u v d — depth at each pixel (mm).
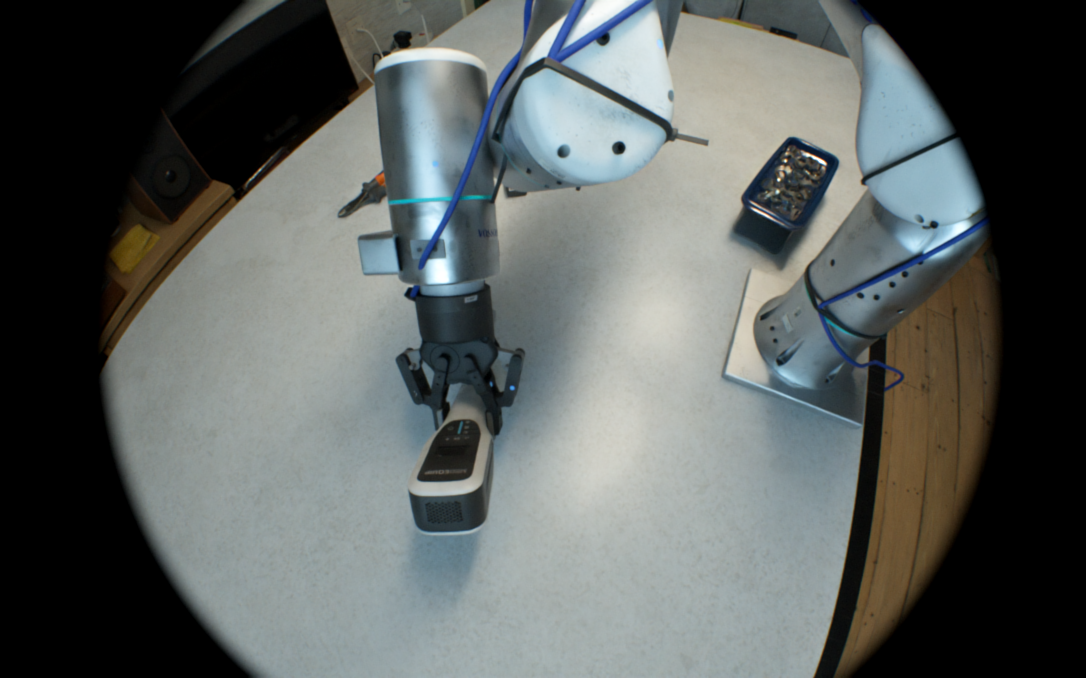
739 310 600
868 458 493
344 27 1338
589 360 576
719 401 540
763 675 378
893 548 1041
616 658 398
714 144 817
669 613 418
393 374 575
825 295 429
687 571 439
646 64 218
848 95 935
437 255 331
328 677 386
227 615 413
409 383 417
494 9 1220
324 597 431
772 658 386
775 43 1078
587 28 203
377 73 297
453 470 331
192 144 907
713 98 909
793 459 497
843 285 401
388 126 304
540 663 398
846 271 391
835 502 466
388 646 407
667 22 231
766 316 570
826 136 837
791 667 379
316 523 474
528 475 500
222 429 537
